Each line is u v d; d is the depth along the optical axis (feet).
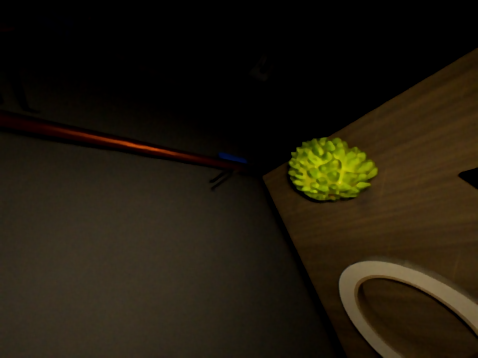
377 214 0.597
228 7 5.116
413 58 2.918
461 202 0.460
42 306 0.599
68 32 1.171
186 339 0.756
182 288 0.884
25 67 1.309
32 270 0.642
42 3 1.060
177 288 0.871
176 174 1.445
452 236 0.457
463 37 2.494
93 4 3.523
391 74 3.123
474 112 0.486
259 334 0.943
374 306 0.538
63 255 0.717
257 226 1.582
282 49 6.284
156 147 0.911
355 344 0.549
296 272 1.455
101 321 0.652
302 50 5.348
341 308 0.604
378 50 3.437
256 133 3.837
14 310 0.562
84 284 0.694
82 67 1.741
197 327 0.807
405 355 0.419
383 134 0.650
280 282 1.281
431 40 2.788
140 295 0.770
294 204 0.879
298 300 1.260
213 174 1.757
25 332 0.546
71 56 1.765
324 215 0.742
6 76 1.158
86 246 0.780
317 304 1.340
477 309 0.359
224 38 2.929
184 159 1.035
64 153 1.020
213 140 2.315
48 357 0.539
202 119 2.604
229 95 5.063
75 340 0.589
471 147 0.473
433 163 0.523
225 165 1.237
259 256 1.340
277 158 3.432
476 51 0.517
